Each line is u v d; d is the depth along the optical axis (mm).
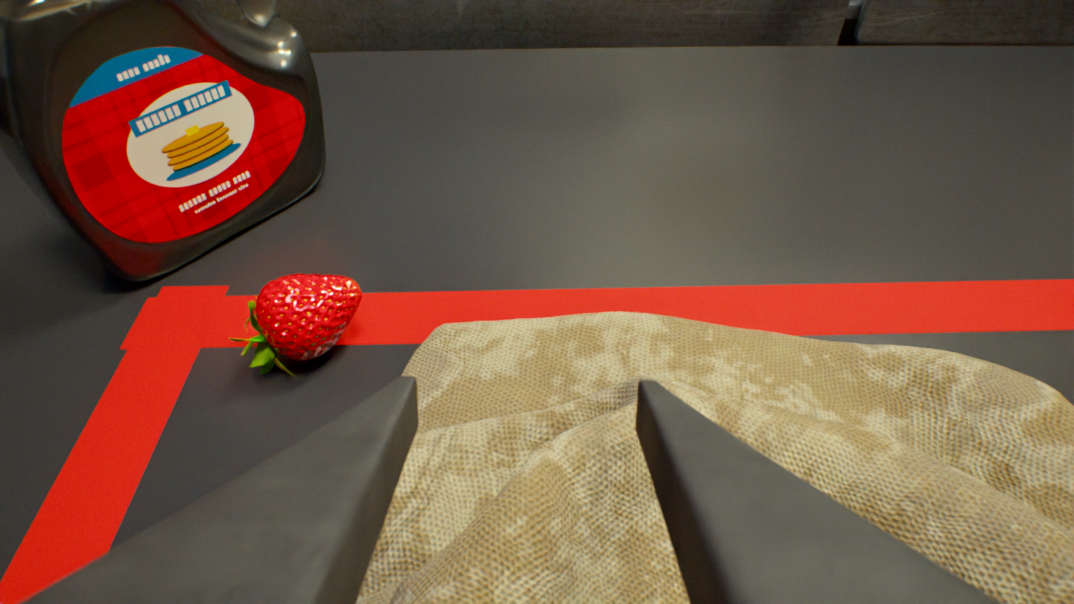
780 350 277
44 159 265
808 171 391
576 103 450
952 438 246
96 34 259
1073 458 222
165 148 301
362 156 408
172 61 286
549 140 418
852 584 84
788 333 302
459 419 258
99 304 321
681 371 263
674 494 115
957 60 491
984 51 501
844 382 269
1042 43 642
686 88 463
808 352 277
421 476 232
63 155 270
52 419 274
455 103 452
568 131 425
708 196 375
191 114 303
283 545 90
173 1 275
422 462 234
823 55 498
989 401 246
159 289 328
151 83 284
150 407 277
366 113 445
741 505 102
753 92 458
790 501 104
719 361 268
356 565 101
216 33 300
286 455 115
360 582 104
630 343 273
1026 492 223
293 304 269
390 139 421
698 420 133
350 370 290
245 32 316
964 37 638
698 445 122
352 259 341
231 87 312
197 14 290
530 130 427
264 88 325
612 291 322
